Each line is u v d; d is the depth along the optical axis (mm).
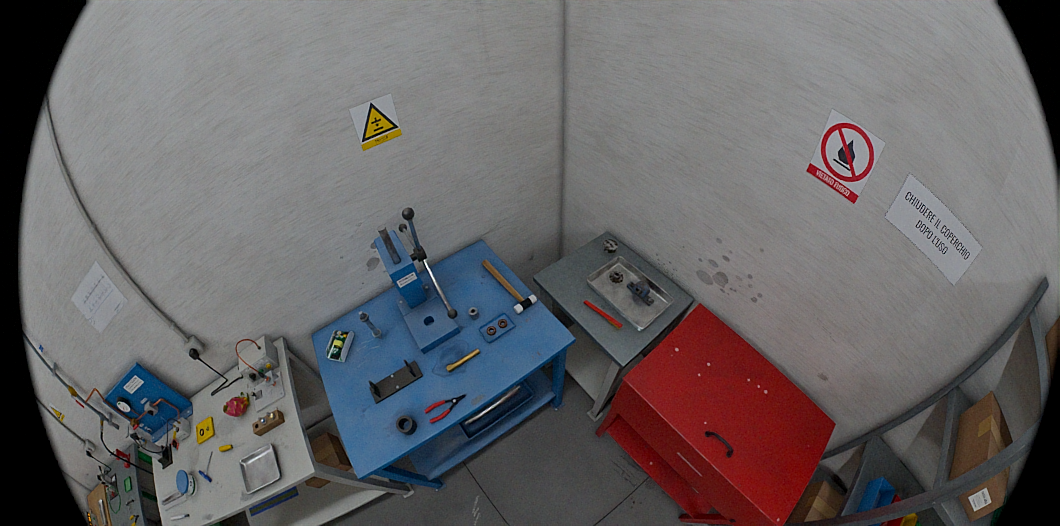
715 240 996
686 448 813
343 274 1083
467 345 1090
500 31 905
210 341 759
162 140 379
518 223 1575
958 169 232
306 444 734
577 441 1559
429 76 869
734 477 684
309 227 889
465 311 1189
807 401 800
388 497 1304
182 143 438
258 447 683
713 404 853
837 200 575
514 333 1122
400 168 1006
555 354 1070
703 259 1080
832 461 792
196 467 539
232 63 443
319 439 1204
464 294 1244
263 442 700
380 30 677
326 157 806
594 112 1168
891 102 339
